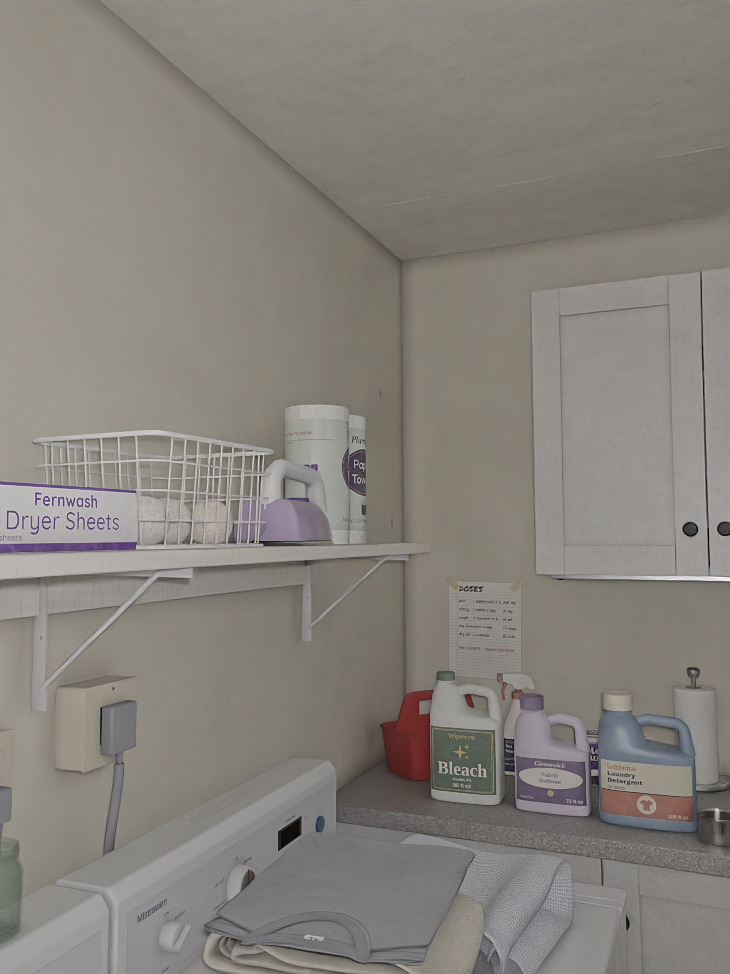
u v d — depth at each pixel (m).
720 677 2.289
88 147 1.368
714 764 2.150
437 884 1.156
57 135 1.305
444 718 2.051
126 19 1.458
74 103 1.343
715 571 2.001
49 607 1.228
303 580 1.963
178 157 1.595
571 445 2.150
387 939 1.017
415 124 1.821
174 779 1.525
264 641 1.832
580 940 1.338
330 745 2.118
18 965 0.975
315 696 2.050
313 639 2.049
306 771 1.677
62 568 0.858
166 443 1.530
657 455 2.071
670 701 2.332
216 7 1.425
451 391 2.617
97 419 1.364
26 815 1.208
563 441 2.158
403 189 2.156
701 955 1.753
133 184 1.469
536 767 1.962
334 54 1.560
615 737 1.885
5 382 1.194
